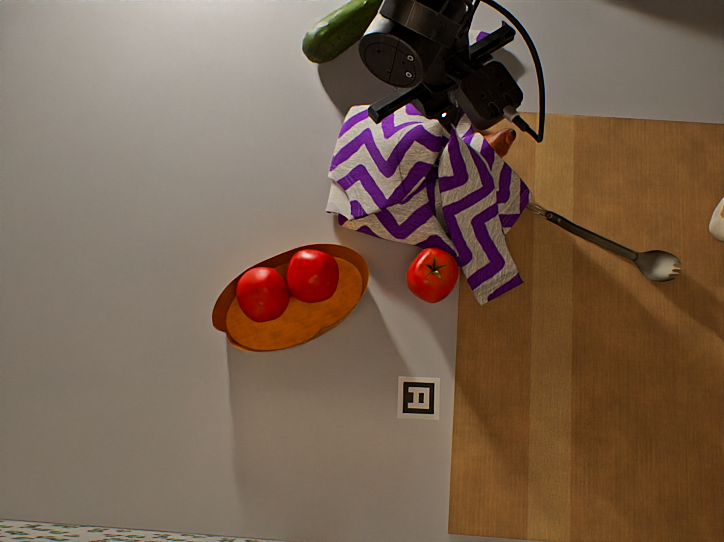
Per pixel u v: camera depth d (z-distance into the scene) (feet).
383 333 2.872
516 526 2.686
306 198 3.008
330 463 2.757
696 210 2.965
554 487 2.717
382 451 2.766
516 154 3.032
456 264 2.795
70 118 3.105
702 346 2.834
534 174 3.010
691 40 3.157
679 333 2.847
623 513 2.693
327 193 3.012
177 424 2.799
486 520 2.693
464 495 2.714
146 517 2.720
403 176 2.788
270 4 3.223
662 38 3.161
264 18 3.207
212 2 3.229
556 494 2.711
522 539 2.676
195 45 3.180
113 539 2.441
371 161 2.883
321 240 2.965
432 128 2.669
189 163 3.051
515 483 2.722
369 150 2.889
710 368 2.814
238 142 3.070
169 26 3.204
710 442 2.749
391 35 1.946
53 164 3.057
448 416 2.793
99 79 3.147
